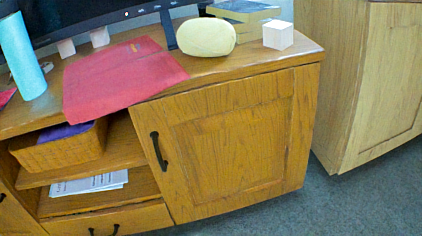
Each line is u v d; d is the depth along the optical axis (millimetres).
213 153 649
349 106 710
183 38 545
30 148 580
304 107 636
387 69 640
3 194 566
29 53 516
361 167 935
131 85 522
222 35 522
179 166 646
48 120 491
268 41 581
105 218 704
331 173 933
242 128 626
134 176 783
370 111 705
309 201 867
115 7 648
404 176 841
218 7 674
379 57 597
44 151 602
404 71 666
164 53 628
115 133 749
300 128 673
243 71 538
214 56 562
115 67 609
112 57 665
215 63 554
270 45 583
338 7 631
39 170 641
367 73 617
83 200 718
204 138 616
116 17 665
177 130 594
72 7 613
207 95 553
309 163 1008
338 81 739
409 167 867
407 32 584
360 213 775
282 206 873
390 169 889
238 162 688
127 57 646
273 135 664
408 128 854
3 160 583
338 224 765
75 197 729
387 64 630
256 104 597
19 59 494
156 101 533
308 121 667
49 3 586
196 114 573
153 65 583
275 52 564
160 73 546
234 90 561
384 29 551
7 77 743
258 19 599
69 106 495
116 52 689
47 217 735
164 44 684
